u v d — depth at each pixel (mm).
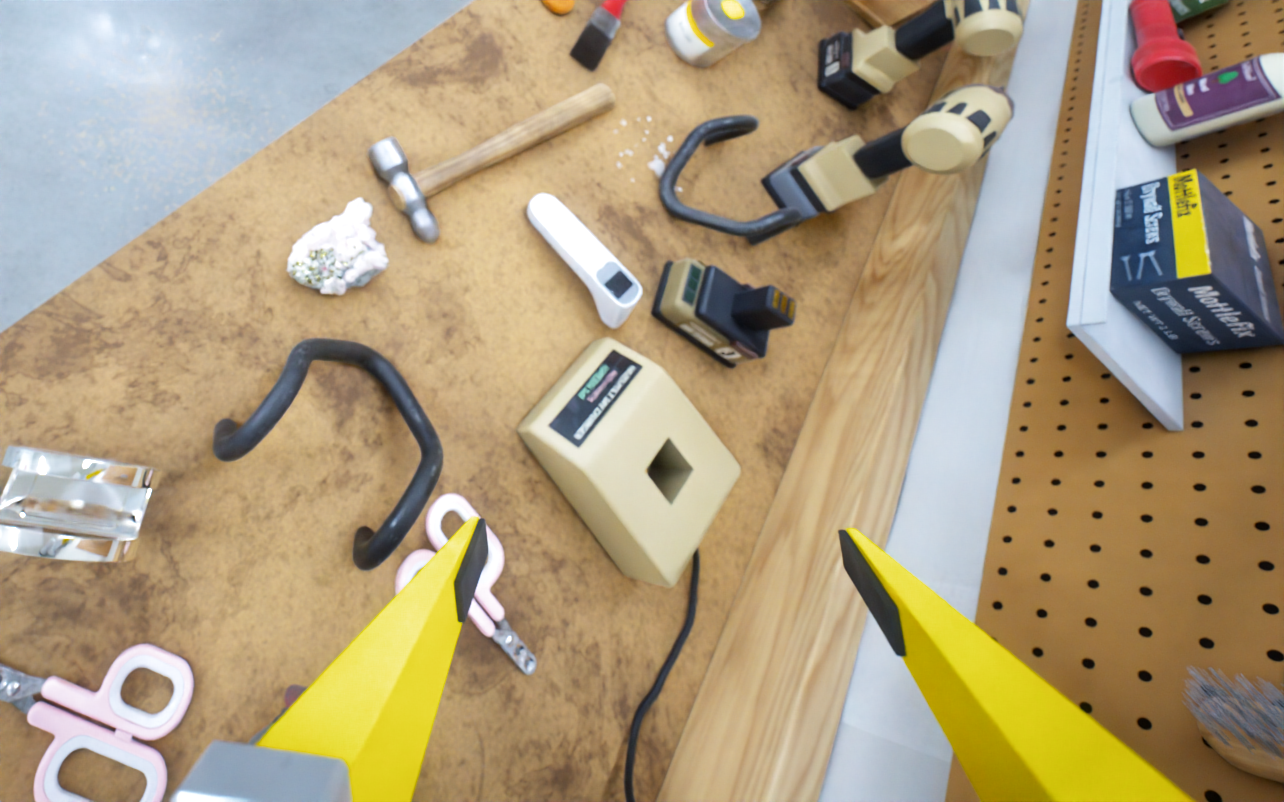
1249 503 383
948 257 750
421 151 637
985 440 563
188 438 461
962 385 625
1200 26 749
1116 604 390
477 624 477
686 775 476
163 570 424
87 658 393
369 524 482
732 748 468
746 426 650
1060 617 405
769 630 520
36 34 1443
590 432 519
